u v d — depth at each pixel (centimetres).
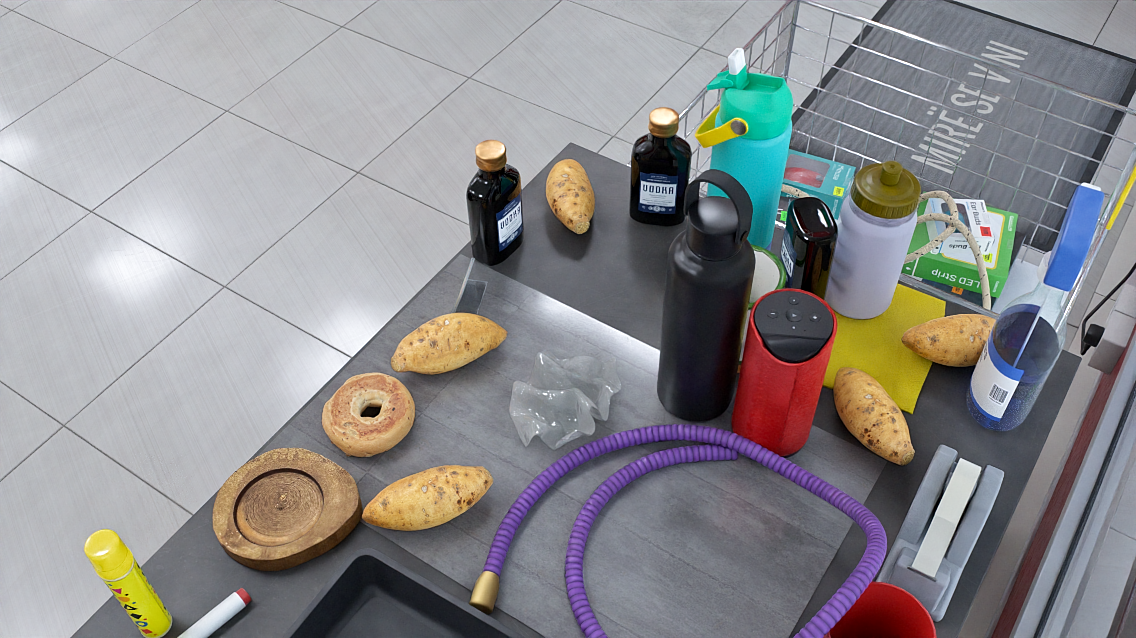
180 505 202.5
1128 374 167.9
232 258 245.0
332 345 227.6
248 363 224.7
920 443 101.1
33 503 202.9
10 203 258.5
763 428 96.3
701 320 91.3
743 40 297.6
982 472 93.8
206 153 269.3
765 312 90.7
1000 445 100.8
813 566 92.8
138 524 199.8
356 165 265.3
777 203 108.1
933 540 87.2
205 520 96.7
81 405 218.1
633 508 96.8
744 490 97.9
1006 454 100.2
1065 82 282.9
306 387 220.3
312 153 268.7
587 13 307.3
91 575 192.9
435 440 102.0
